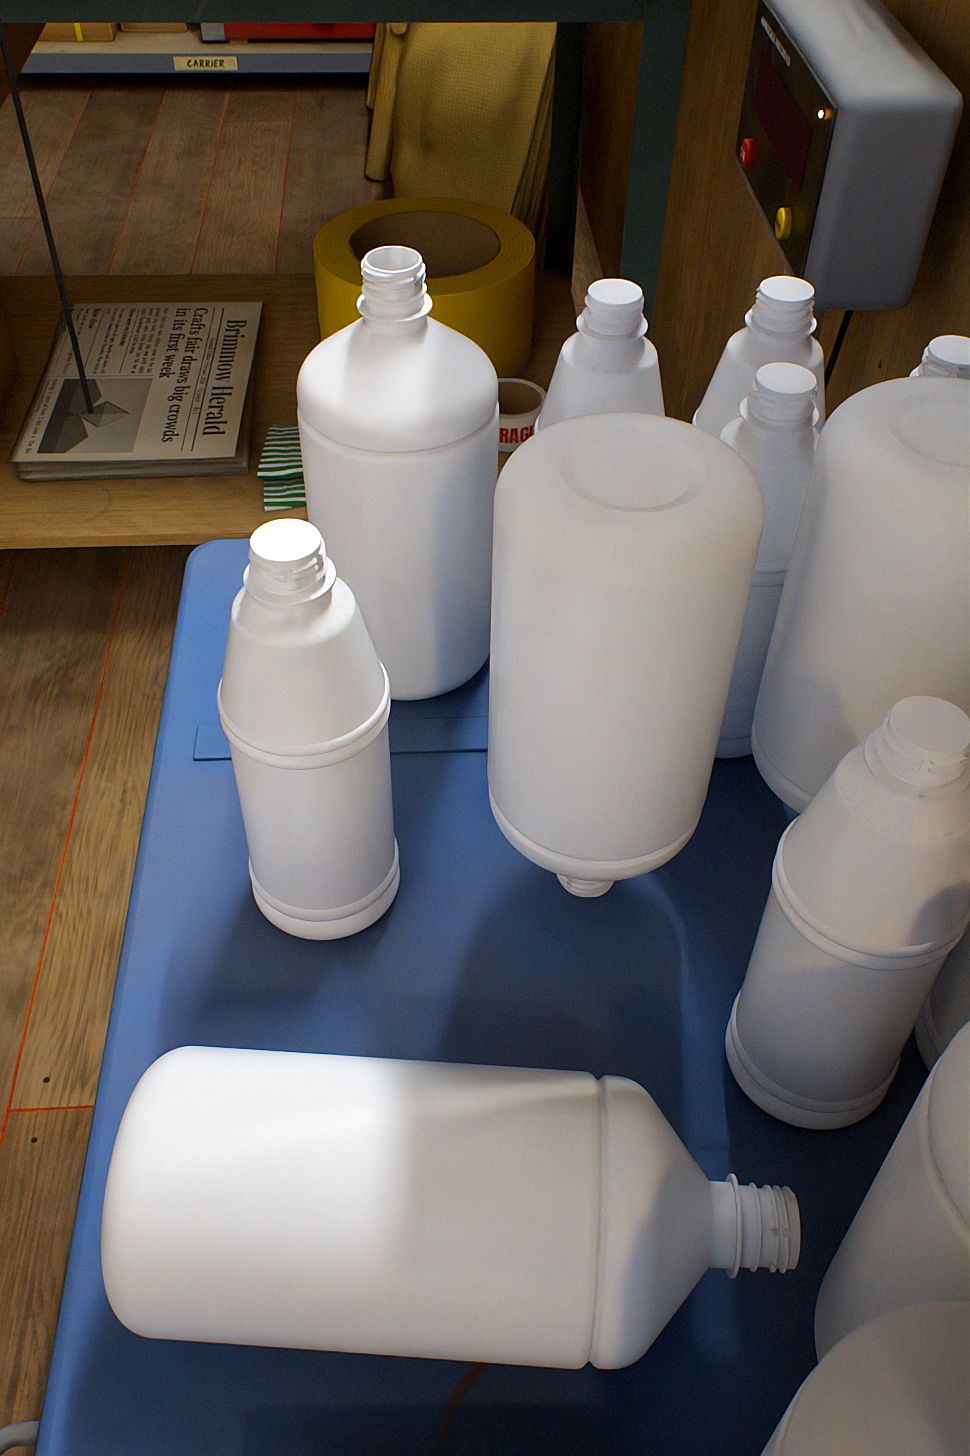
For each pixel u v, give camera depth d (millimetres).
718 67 1467
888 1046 464
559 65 1775
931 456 443
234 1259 390
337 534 597
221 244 2421
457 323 1636
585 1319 389
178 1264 391
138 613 1666
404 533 585
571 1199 391
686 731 467
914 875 398
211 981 551
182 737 653
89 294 1905
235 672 468
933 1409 259
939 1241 330
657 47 1145
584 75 1752
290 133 2806
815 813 419
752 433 534
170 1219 392
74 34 2890
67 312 1221
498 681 480
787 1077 484
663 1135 416
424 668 647
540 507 418
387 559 596
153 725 1523
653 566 406
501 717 489
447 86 2150
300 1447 425
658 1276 392
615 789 479
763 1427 431
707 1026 539
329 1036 533
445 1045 531
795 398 517
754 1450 426
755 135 942
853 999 437
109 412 1622
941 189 874
